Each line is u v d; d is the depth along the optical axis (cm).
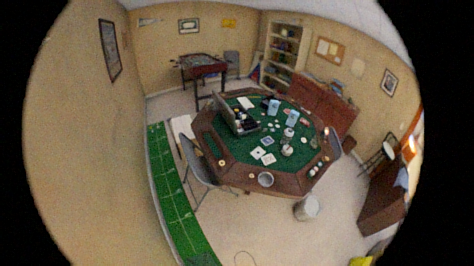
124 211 51.3
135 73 201.8
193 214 113.0
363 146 139.4
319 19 129.6
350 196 109.5
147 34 180.4
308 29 152.9
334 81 164.5
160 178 139.5
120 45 108.4
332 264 47.1
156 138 185.3
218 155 80.1
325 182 134.5
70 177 21.0
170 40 214.9
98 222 25.6
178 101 262.6
